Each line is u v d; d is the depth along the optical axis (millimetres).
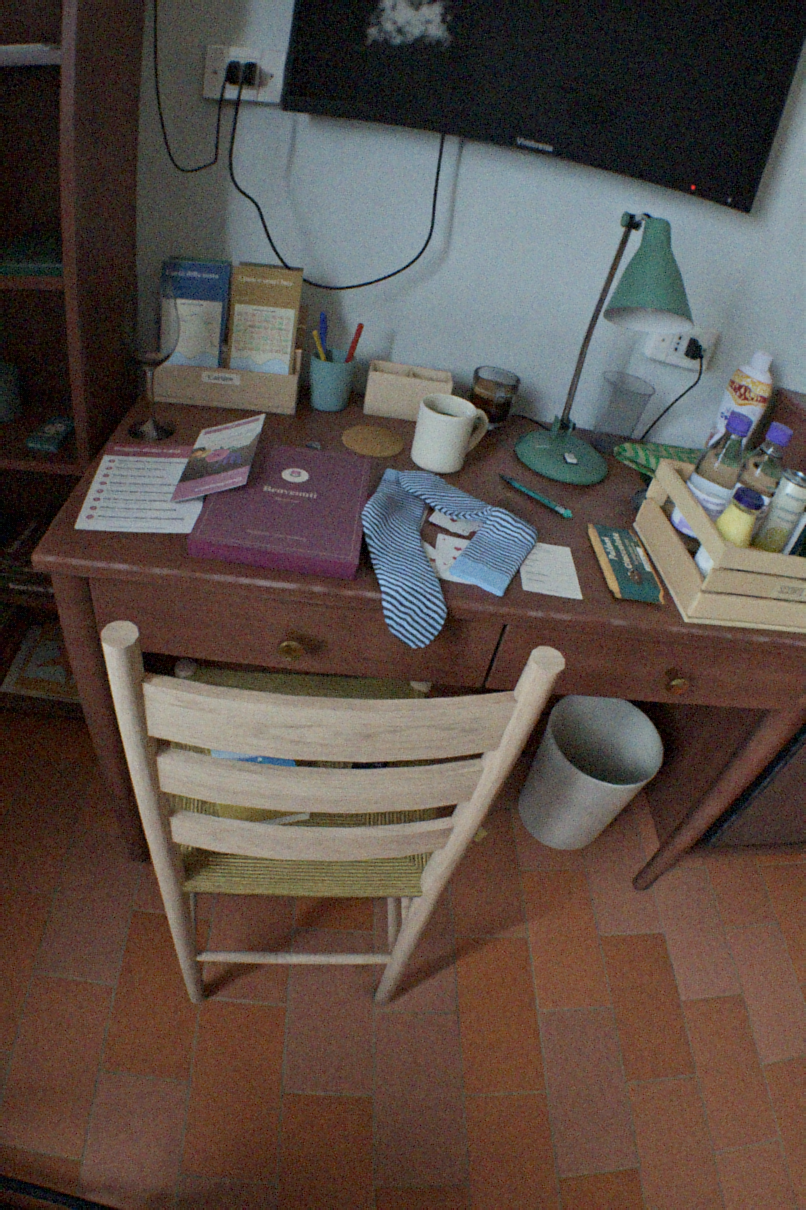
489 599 760
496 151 904
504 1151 882
